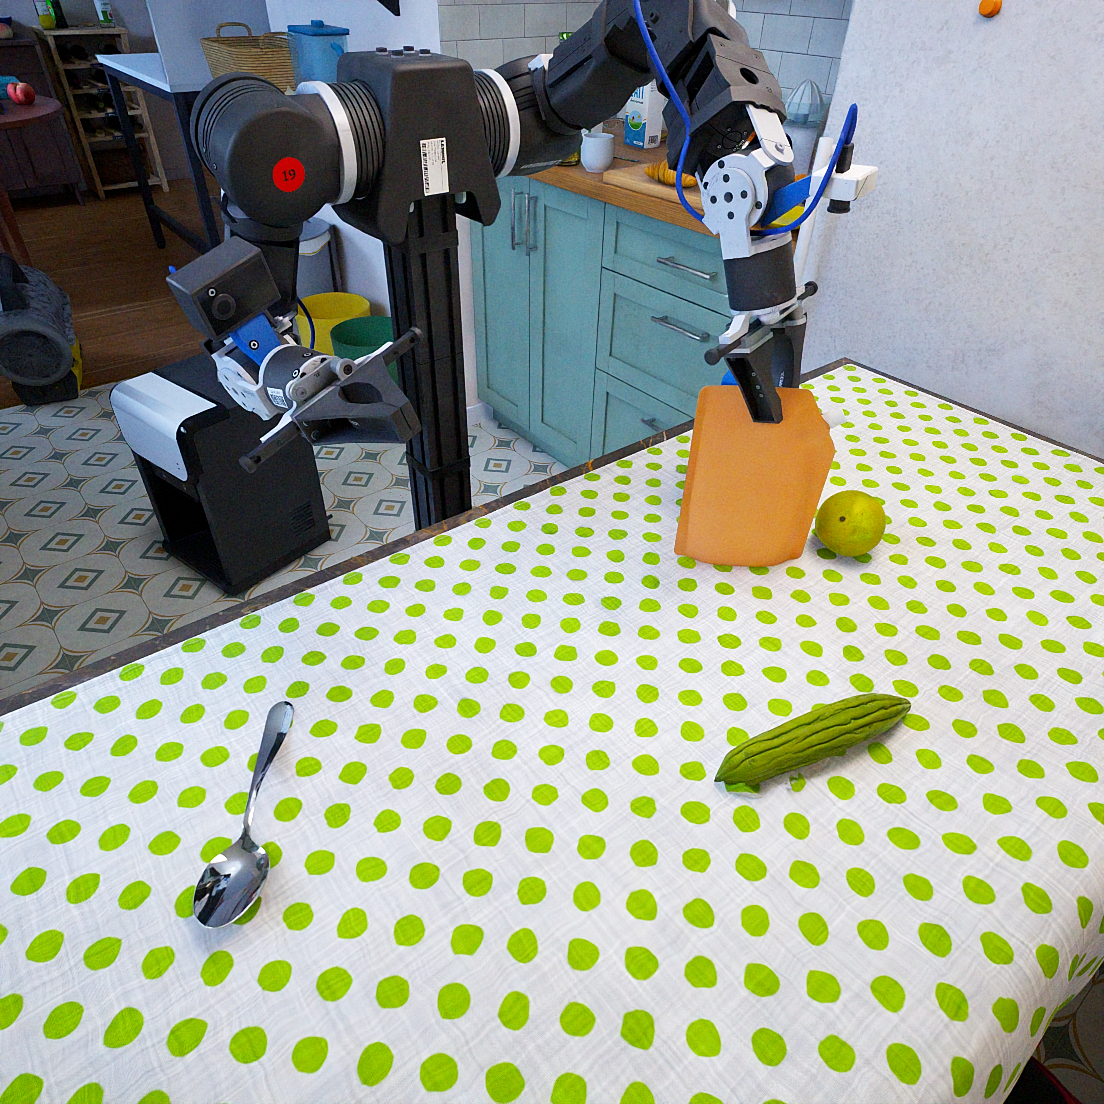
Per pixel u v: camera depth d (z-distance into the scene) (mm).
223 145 650
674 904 518
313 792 579
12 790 577
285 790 580
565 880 529
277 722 628
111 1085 431
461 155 768
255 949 489
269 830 554
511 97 787
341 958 485
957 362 1242
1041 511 897
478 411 2682
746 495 747
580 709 648
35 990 469
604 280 1927
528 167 863
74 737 616
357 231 2739
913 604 763
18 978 474
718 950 495
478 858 540
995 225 1126
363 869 533
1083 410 1128
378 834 554
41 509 2244
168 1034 451
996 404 1220
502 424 2706
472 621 731
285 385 587
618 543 830
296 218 720
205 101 674
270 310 784
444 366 914
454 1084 434
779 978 481
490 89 779
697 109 629
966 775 602
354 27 2263
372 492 2351
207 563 2000
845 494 796
